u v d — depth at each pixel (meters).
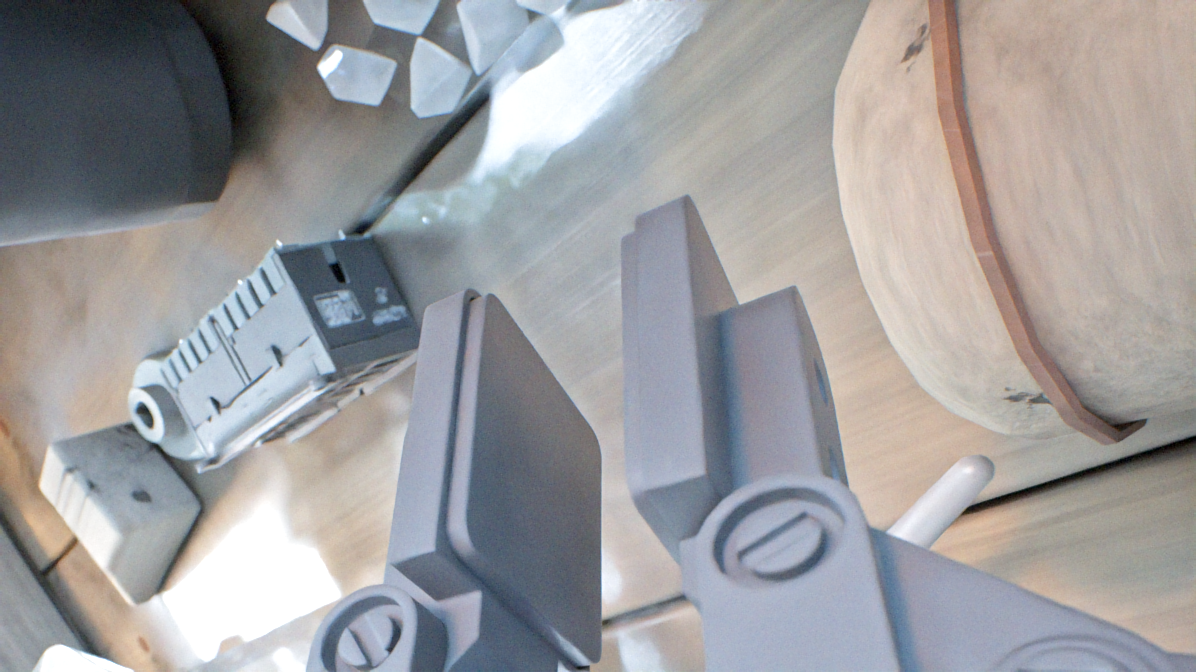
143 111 0.285
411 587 0.093
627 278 0.088
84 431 0.508
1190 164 0.107
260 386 0.318
